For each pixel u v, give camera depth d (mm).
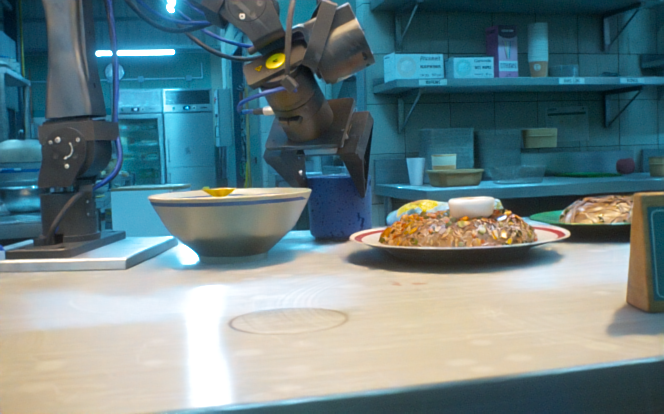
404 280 650
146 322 518
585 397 379
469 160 2861
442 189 2452
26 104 4653
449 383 363
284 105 838
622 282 600
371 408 354
